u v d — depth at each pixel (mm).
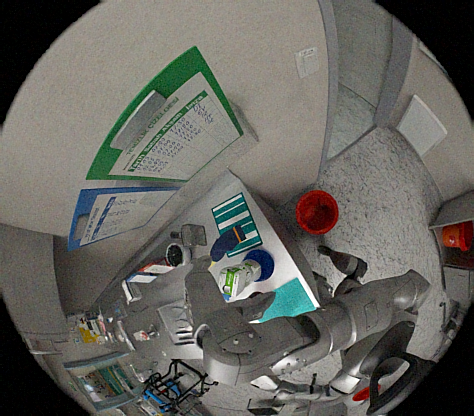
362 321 94
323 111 464
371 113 1068
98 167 152
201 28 120
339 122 1235
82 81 86
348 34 426
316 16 105
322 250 1142
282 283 443
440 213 538
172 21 87
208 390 1198
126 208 311
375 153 1048
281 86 307
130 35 74
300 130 517
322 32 153
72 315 1025
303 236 1254
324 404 529
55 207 205
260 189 800
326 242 1165
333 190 1202
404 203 869
